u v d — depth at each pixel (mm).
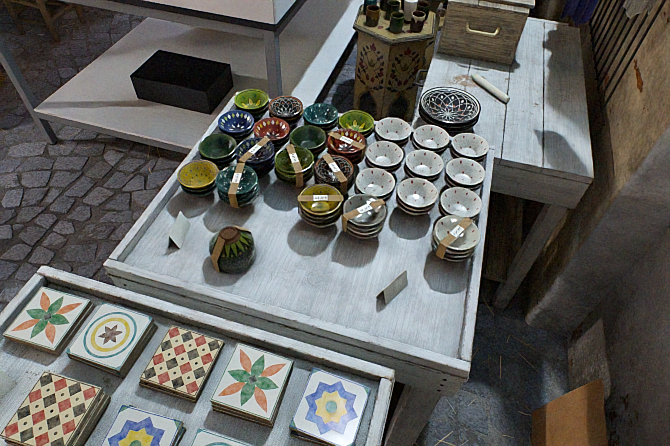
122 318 738
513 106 1401
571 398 1330
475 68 1534
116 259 875
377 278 889
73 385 656
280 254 919
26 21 2887
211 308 863
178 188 1029
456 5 1458
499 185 1313
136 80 2119
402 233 964
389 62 2177
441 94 1323
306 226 968
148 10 1543
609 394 1314
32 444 604
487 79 1493
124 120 2095
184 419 672
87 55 2842
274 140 1054
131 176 2176
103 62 2399
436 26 2529
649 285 1244
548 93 1452
